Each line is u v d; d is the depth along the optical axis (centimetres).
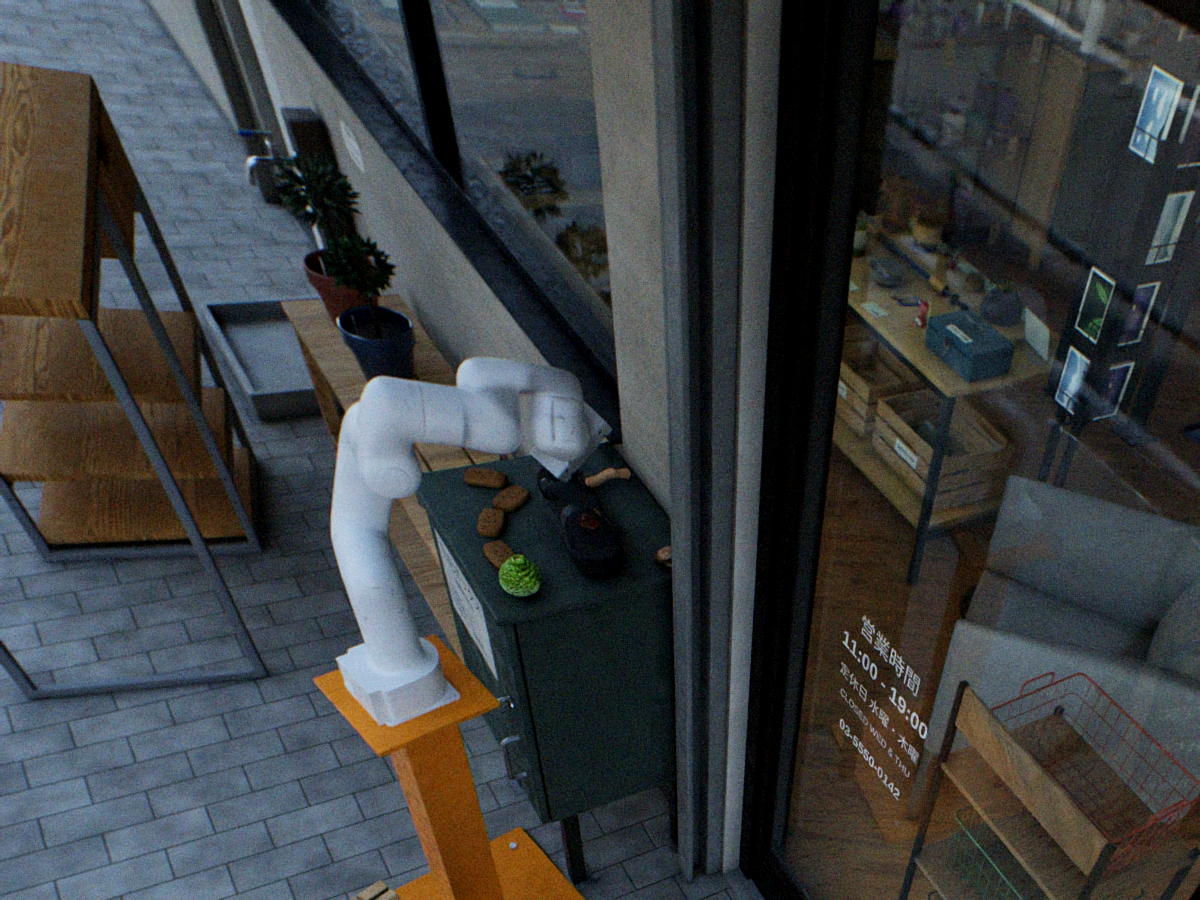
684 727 220.1
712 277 149.8
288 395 353.6
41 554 297.9
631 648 206.7
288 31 325.7
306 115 330.3
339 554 161.5
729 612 200.1
